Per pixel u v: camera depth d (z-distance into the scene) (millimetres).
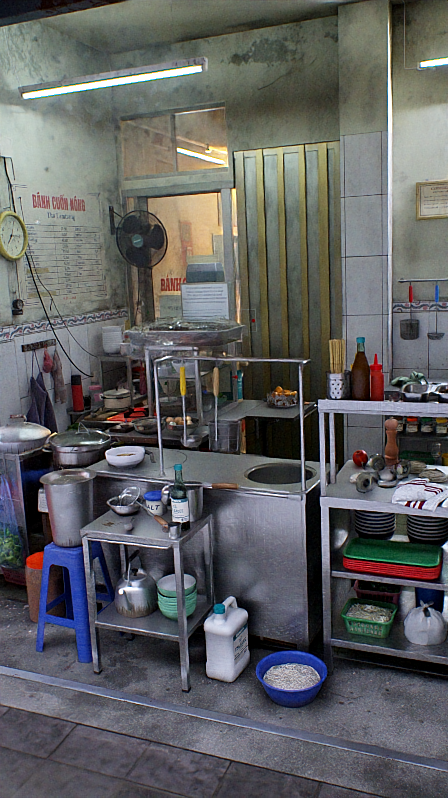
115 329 5277
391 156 4785
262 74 5036
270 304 5374
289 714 2570
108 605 2966
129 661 2960
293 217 5180
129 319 5822
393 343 5056
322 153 4999
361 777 2246
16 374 4515
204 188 5368
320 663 2712
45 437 3578
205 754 2558
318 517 2864
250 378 5536
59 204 4906
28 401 4666
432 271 4862
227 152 5241
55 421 4789
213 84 5182
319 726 2497
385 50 4548
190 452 3346
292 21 4864
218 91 5178
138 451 3236
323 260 5143
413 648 2668
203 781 2262
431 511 2487
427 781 2216
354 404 2543
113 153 5548
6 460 3438
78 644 2967
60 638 3168
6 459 3437
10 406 4470
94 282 5342
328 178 5033
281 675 2676
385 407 2503
